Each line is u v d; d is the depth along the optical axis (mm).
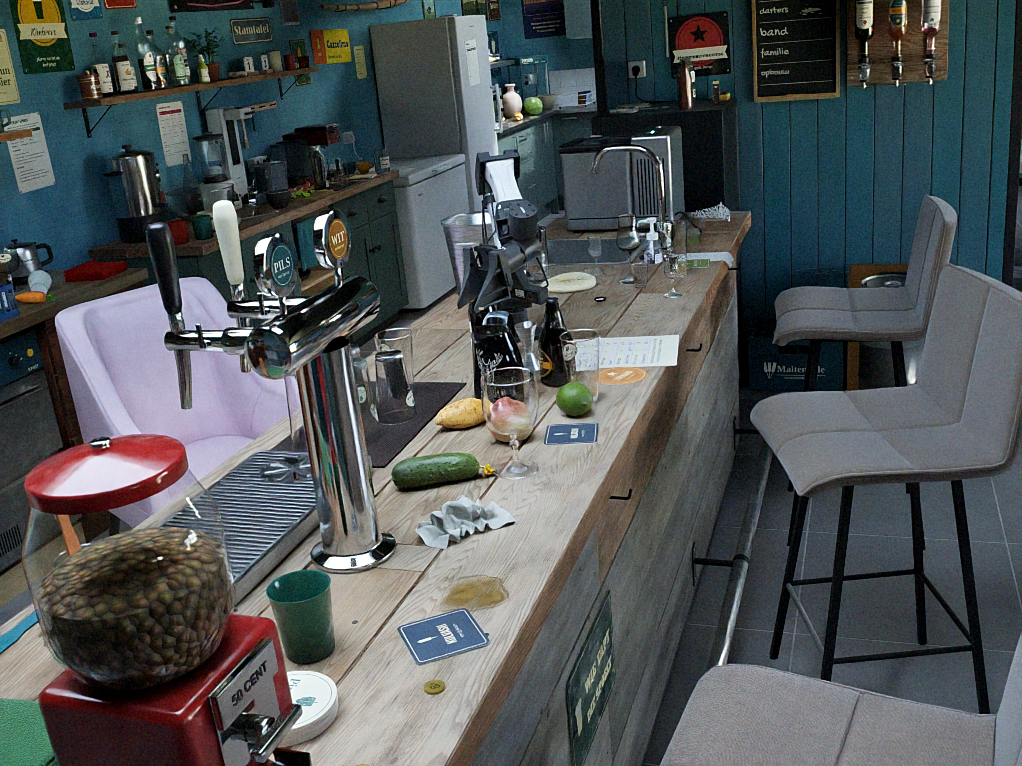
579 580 1711
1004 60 4151
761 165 4602
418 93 6951
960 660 2635
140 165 4372
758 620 2902
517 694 1413
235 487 1662
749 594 3035
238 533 1502
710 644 2816
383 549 1461
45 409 3524
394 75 6961
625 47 4614
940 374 2390
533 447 1790
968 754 1297
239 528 1518
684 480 2696
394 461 1789
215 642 841
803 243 4661
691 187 4202
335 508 1419
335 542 1438
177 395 3254
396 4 7134
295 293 5040
